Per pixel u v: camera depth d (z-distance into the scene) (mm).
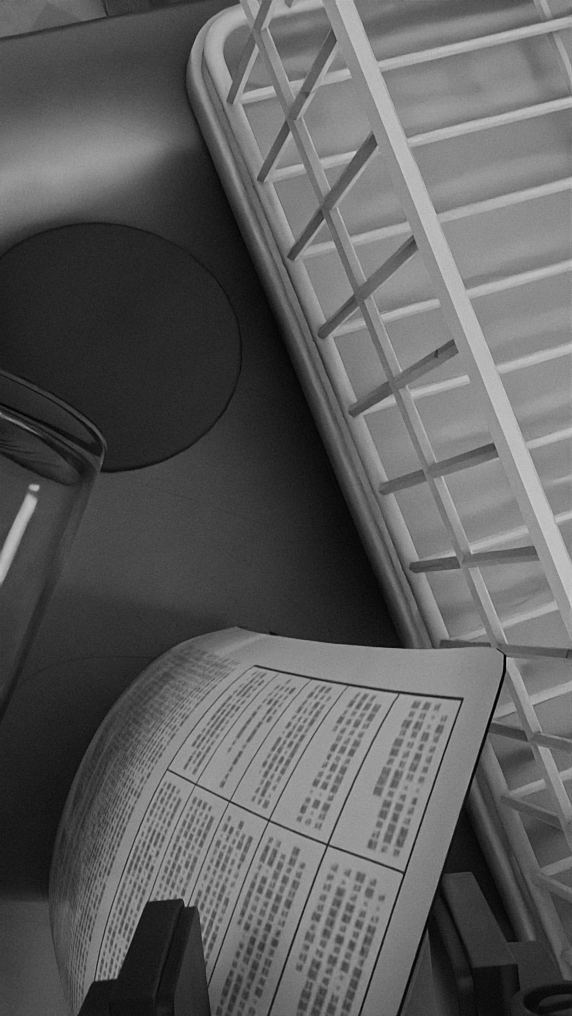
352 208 355
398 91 361
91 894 238
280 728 203
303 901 176
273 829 188
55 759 332
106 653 337
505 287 341
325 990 168
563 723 357
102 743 291
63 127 345
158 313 339
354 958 166
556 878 353
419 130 361
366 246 355
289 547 349
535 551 246
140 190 348
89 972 228
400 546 330
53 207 342
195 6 355
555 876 353
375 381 353
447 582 353
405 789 170
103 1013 158
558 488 362
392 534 330
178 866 209
